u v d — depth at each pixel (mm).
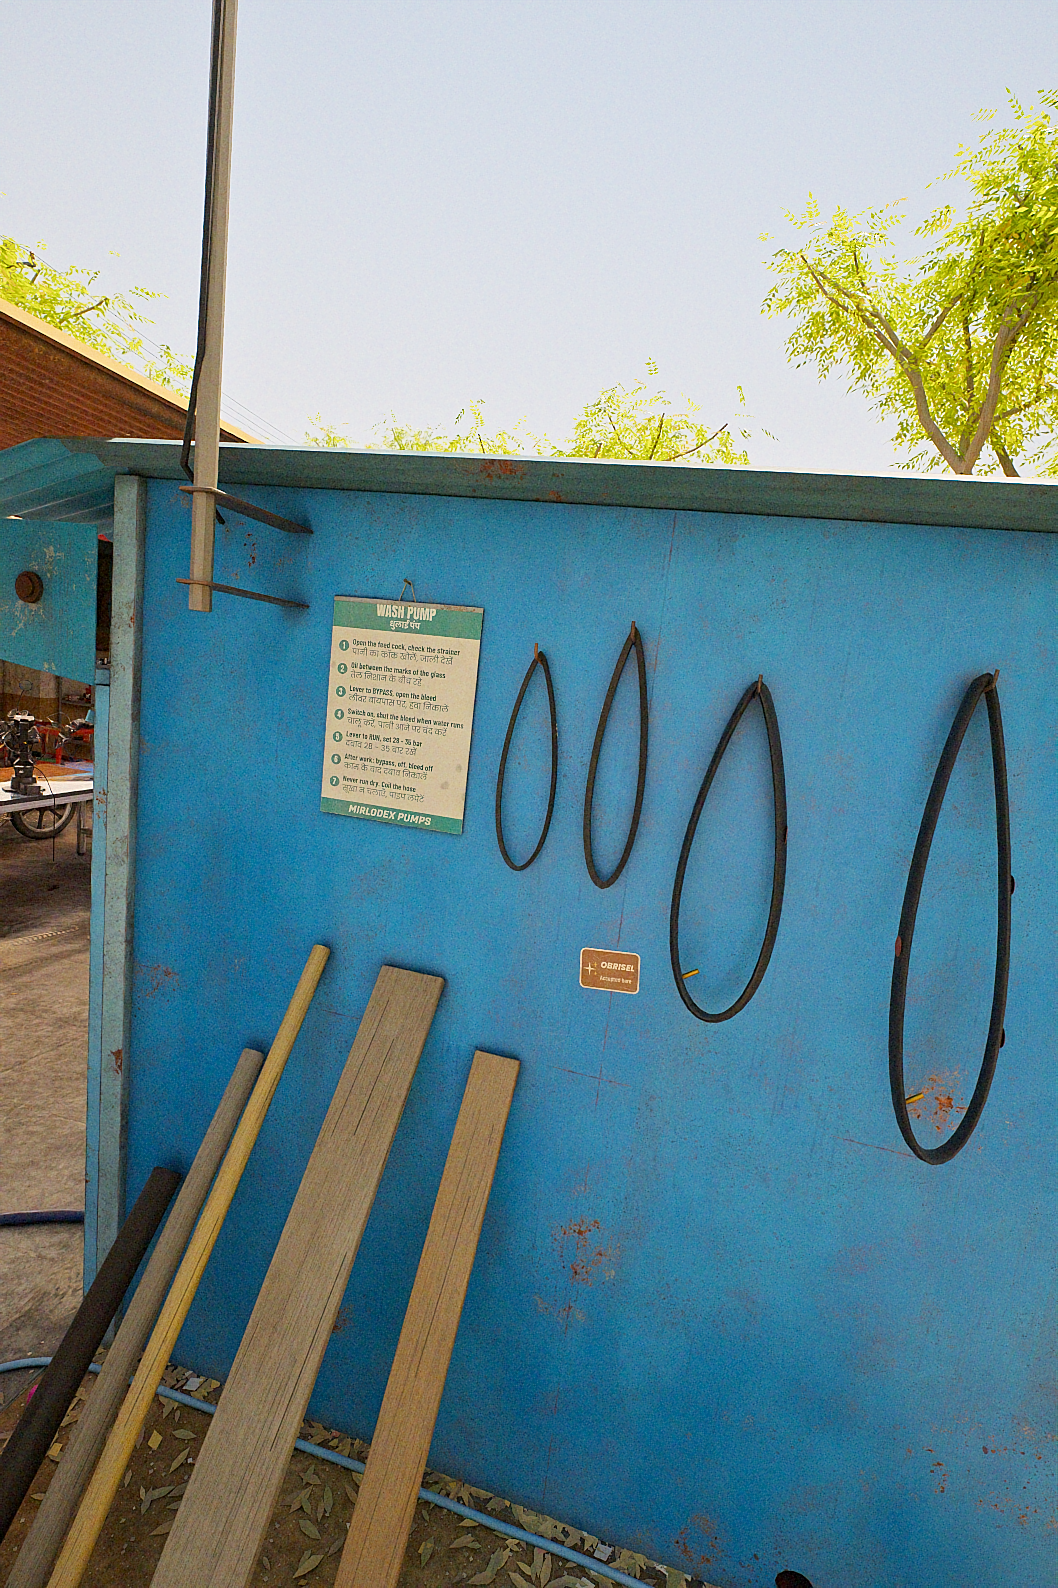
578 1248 1388
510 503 1257
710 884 1241
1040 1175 1155
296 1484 1488
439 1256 1224
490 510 1268
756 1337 1313
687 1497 1387
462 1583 1356
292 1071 1518
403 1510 1075
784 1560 1349
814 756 1172
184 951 1557
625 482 1111
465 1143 1303
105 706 1513
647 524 1200
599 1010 1321
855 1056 1210
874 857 1166
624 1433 1407
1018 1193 1166
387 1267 1511
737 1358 1327
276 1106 1539
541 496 1231
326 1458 1535
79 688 7859
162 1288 1294
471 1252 1220
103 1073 1630
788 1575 1426
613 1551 1433
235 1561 965
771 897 1216
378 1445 1116
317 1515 1435
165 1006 1588
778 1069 1246
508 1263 1433
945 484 935
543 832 1282
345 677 1370
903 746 1136
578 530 1231
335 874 1435
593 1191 1366
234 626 1432
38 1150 2359
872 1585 1308
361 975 1446
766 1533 1352
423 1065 1432
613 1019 1316
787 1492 1331
